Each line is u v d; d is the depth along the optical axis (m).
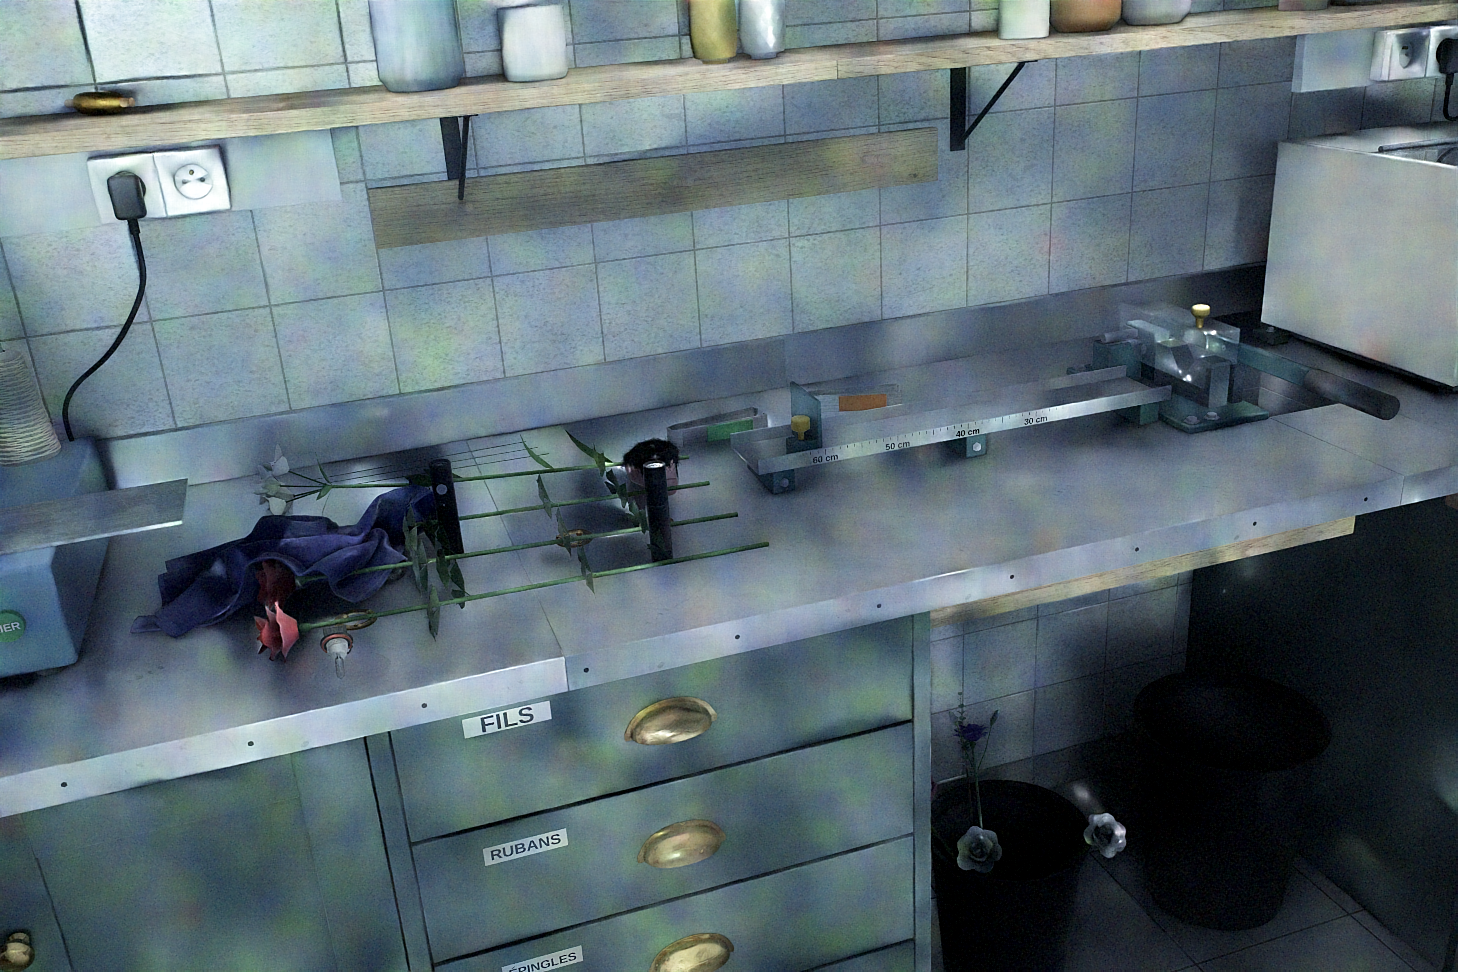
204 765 1.203
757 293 1.971
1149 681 2.509
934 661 2.323
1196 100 2.101
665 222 1.887
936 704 2.359
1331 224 1.951
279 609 1.298
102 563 1.520
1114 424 1.790
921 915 1.618
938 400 1.779
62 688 1.287
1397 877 2.074
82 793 1.175
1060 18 1.800
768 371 2.007
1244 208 2.203
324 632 1.291
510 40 1.580
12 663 1.283
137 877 1.272
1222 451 1.676
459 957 1.423
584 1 1.746
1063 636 2.400
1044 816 2.059
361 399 1.834
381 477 1.772
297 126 1.457
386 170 1.739
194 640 1.364
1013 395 1.816
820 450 1.626
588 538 1.501
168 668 1.312
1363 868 2.145
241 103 1.562
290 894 1.333
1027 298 2.125
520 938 1.434
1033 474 1.643
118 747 1.180
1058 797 2.038
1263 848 2.050
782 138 1.900
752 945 1.546
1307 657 2.185
